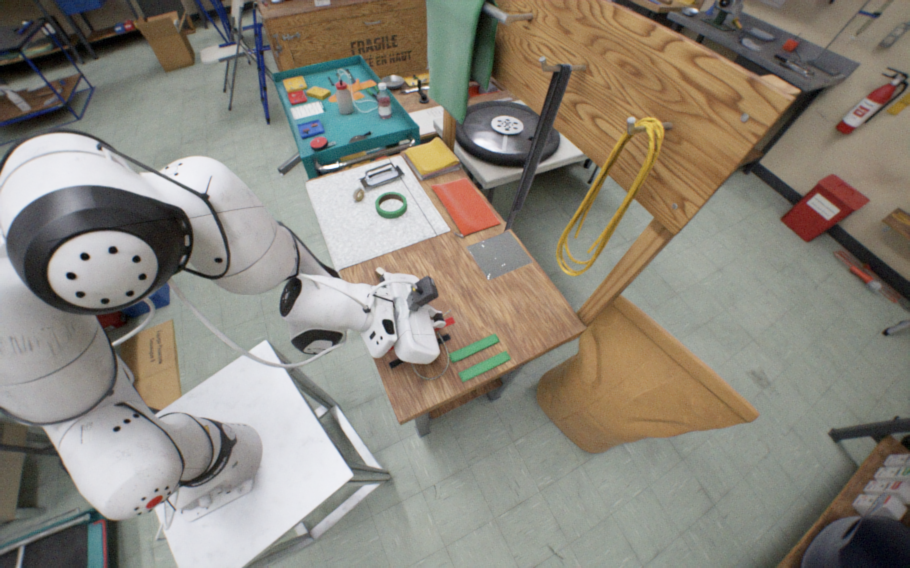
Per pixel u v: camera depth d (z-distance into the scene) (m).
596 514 1.250
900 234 1.794
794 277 1.935
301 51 2.348
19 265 0.174
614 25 0.433
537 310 0.816
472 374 0.722
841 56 1.748
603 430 1.080
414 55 2.752
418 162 1.081
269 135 2.636
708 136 0.381
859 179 1.899
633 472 1.335
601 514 1.249
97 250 0.194
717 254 2.022
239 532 0.586
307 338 0.540
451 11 0.651
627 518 1.238
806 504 1.228
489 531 1.221
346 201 1.010
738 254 2.028
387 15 2.401
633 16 0.403
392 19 2.440
